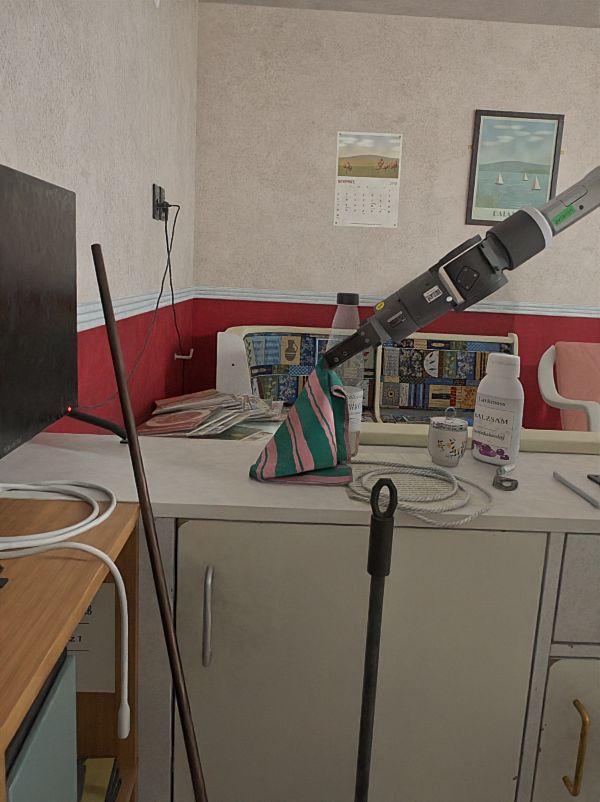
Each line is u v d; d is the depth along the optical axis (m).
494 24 3.023
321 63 3.032
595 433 1.177
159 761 0.850
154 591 0.807
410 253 3.201
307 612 0.818
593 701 0.852
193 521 0.792
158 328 2.345
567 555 0.814
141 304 1.984
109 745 0.817
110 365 1.697
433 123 3.094
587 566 0.817
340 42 3.018
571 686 0.847
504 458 1.004
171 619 0.745
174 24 2.396
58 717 0.536
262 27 2.997
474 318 3.268
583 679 0.846
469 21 3.017
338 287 3.221
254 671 0.831
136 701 0.815
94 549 0.618
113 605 0.783
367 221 3.167
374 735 0.852
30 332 0.830
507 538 0.807
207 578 0.775
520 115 3.084
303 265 3.197
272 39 3.008
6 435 0.770
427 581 0.815
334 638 0.825
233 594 0.811
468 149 3.120
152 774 0.853
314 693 0.839
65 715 0.557
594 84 3.083
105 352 1.643
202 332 3.243
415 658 0.834
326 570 0.808
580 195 0.804
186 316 3.030
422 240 3.191
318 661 0.831
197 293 3.197
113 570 0.621
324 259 3.195
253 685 0.834
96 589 0.598
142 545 0.796
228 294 3.201
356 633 0.825
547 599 0.823
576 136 3.123
